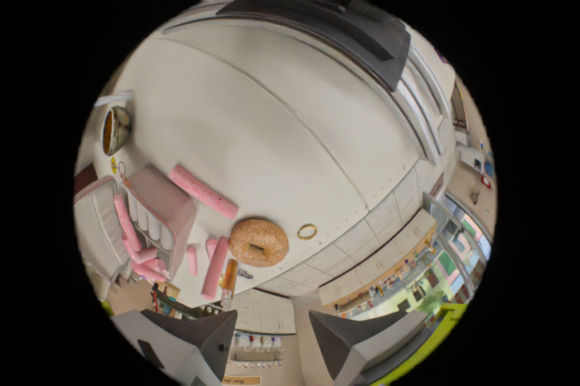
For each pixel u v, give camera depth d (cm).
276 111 11.1
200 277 25.0
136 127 8.3
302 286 209.5
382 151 13.5
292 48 7.4
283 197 15.7
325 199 16.2
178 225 11.1
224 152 12.6
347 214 17.7
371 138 12.7
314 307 232.0
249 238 15.1
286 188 15.2
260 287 202.7
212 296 10.3
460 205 87.5
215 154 12.6
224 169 13.5
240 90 9.7
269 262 17.5
